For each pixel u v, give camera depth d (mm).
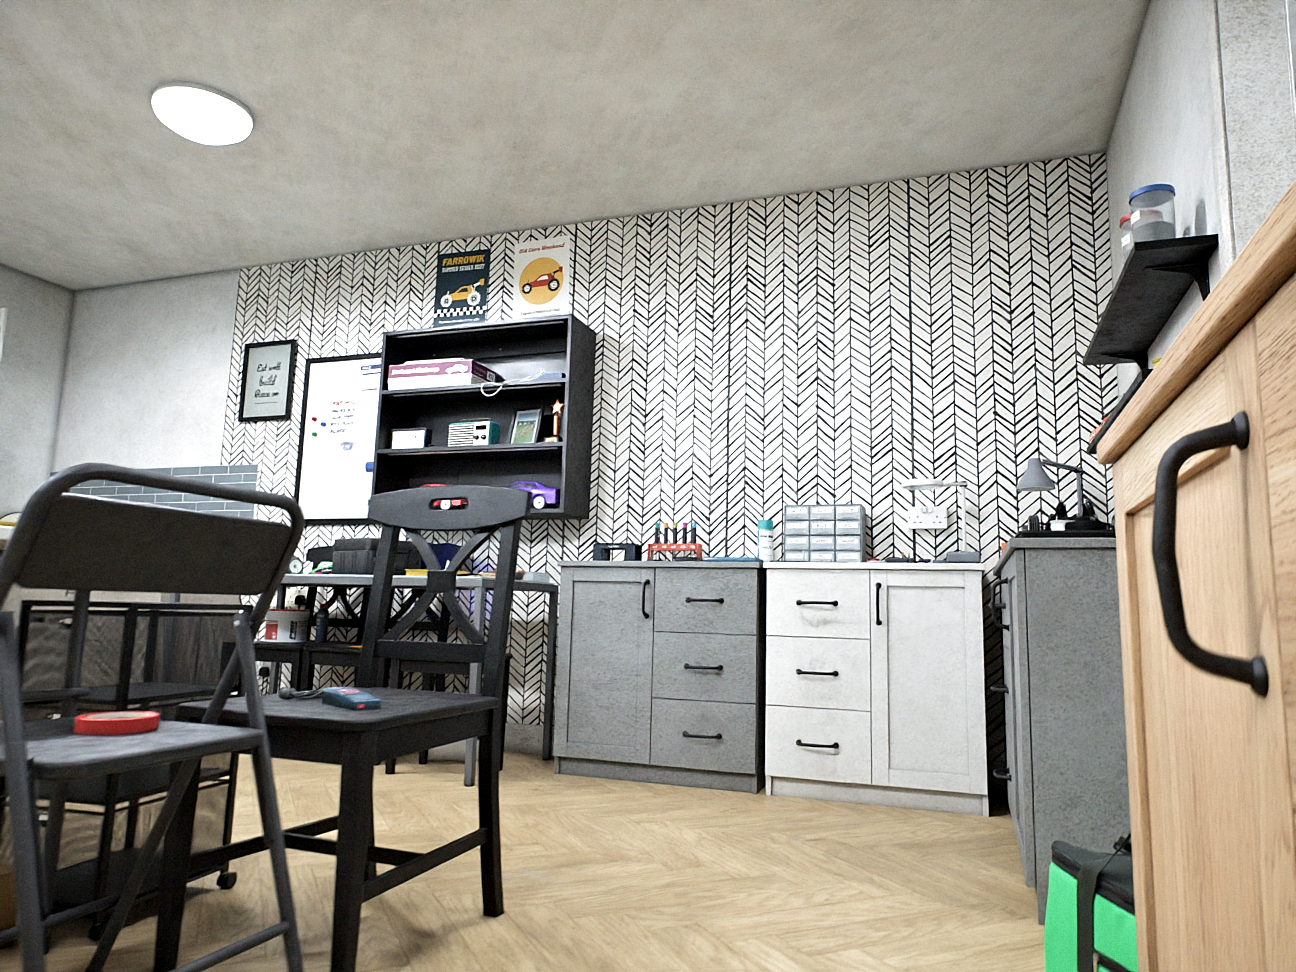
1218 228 1901
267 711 1482
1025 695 1919
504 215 4094
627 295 4012
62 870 1821
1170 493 466
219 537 1266
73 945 1601
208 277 4918
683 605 3263
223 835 1941
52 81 3119
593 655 3362
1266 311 424
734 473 3715
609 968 1563
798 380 3681
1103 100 3063
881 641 3005
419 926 1741
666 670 3248
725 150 3463
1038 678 1915
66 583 1084
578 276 4114
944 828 2664
